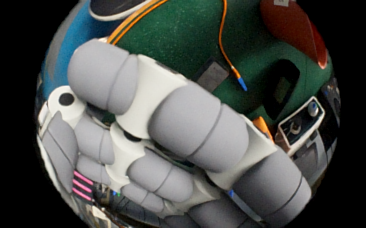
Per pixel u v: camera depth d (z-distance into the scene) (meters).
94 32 0.499
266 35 0.096
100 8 0.240
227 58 0.120
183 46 0.113
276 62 0.121
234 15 0.085
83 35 0.464
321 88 0.132
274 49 0.108
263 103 0.170
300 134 0.148
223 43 0.111
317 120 0.118
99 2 0.198
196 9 0.083
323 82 0.123
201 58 0.124
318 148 0.243
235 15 0.085
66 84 0.724
